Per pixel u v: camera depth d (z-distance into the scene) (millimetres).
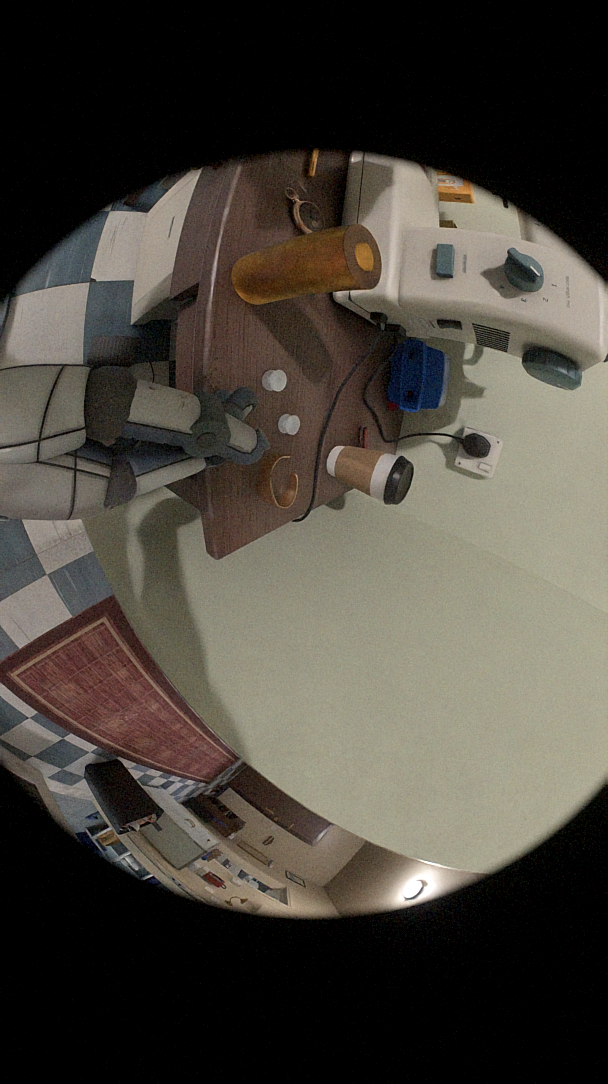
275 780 163
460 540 555
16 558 459
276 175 66
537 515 424
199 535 473
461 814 118
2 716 339
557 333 105
